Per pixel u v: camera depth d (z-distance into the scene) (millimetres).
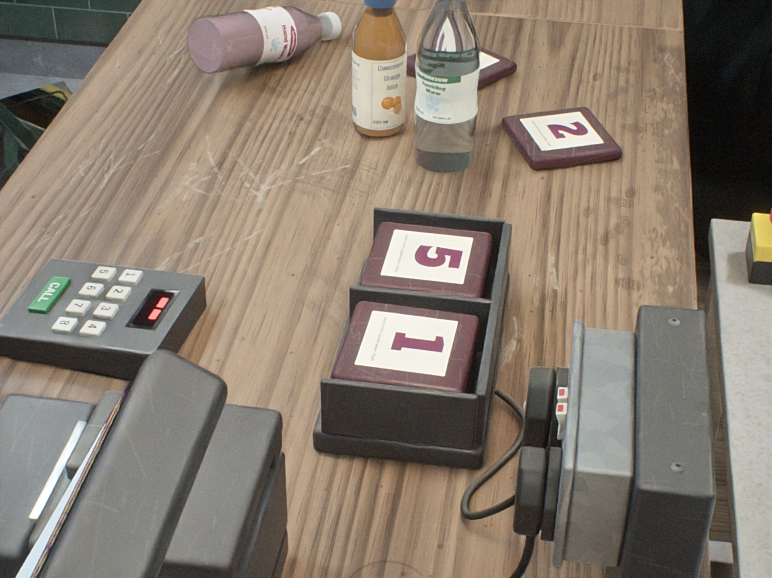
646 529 776
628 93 1551
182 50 1625
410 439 1028
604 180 1393
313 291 1228
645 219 1334
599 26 1697
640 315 891
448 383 1016
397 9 1730
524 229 1316
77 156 1418
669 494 758
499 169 1408
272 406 1097
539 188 1378
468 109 1356
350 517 997
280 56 1562
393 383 1017
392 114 1438
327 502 1010
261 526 856
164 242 1289
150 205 1342
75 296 1171
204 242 1290
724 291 1509
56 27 3465
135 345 1108
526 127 1448
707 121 2687
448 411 1005
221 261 1264
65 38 3480
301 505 1007
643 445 786
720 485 2337
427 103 1352
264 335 1174
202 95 1532
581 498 797
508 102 1529
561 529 810
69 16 3440
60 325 1128
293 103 1520
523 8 1738
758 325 1458
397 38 1395
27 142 2399
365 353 1043
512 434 1074
